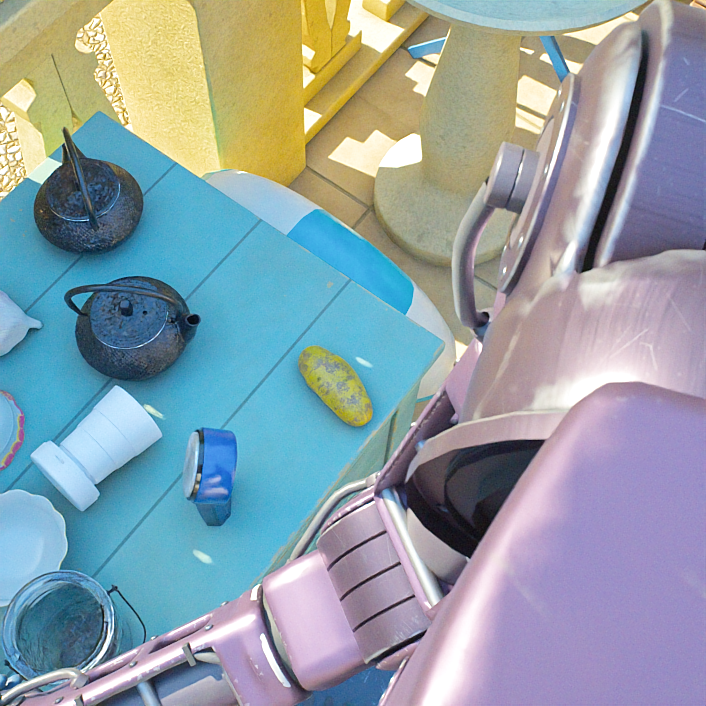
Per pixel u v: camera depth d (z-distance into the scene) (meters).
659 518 0.132
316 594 0.506
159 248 1.080
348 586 0.481
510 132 1.512
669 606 0.127
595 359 0.175
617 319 0.177
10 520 0.931
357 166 1.774
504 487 0.189
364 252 1.199
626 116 0.195
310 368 0.993
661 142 0.187
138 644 0.905
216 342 1.035
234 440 0.857
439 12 1.071
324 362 0.992
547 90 1.860
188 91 1.373
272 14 1.351
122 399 0.933
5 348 0.993
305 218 1.192
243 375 1.020
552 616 0.126
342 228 1.204
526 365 0.187
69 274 1.063
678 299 0.173
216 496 0.848
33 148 1.249
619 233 0.190
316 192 1.748
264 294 1.060
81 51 1.192
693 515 0.132
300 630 0.504
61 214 1.020
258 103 1.469
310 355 0.999
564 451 0.136
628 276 0.181
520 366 0.188
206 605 0.921
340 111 1.825
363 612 0.474
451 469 0.203
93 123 1.148
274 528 0.954
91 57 1.201
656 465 0.135
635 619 0.126
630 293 0.179
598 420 0.138
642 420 0.138
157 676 0.536
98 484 0.967
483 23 1.064
